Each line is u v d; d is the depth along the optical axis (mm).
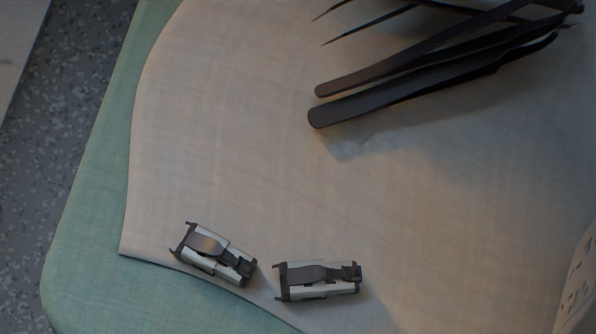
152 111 486
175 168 478
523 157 478
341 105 478
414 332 457
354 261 458
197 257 458
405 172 477
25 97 577
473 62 474
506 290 461
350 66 491
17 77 1602
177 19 499
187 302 463
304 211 472
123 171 479
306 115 485
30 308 545
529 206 471
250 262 457
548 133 480
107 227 472
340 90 476
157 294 464
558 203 471
